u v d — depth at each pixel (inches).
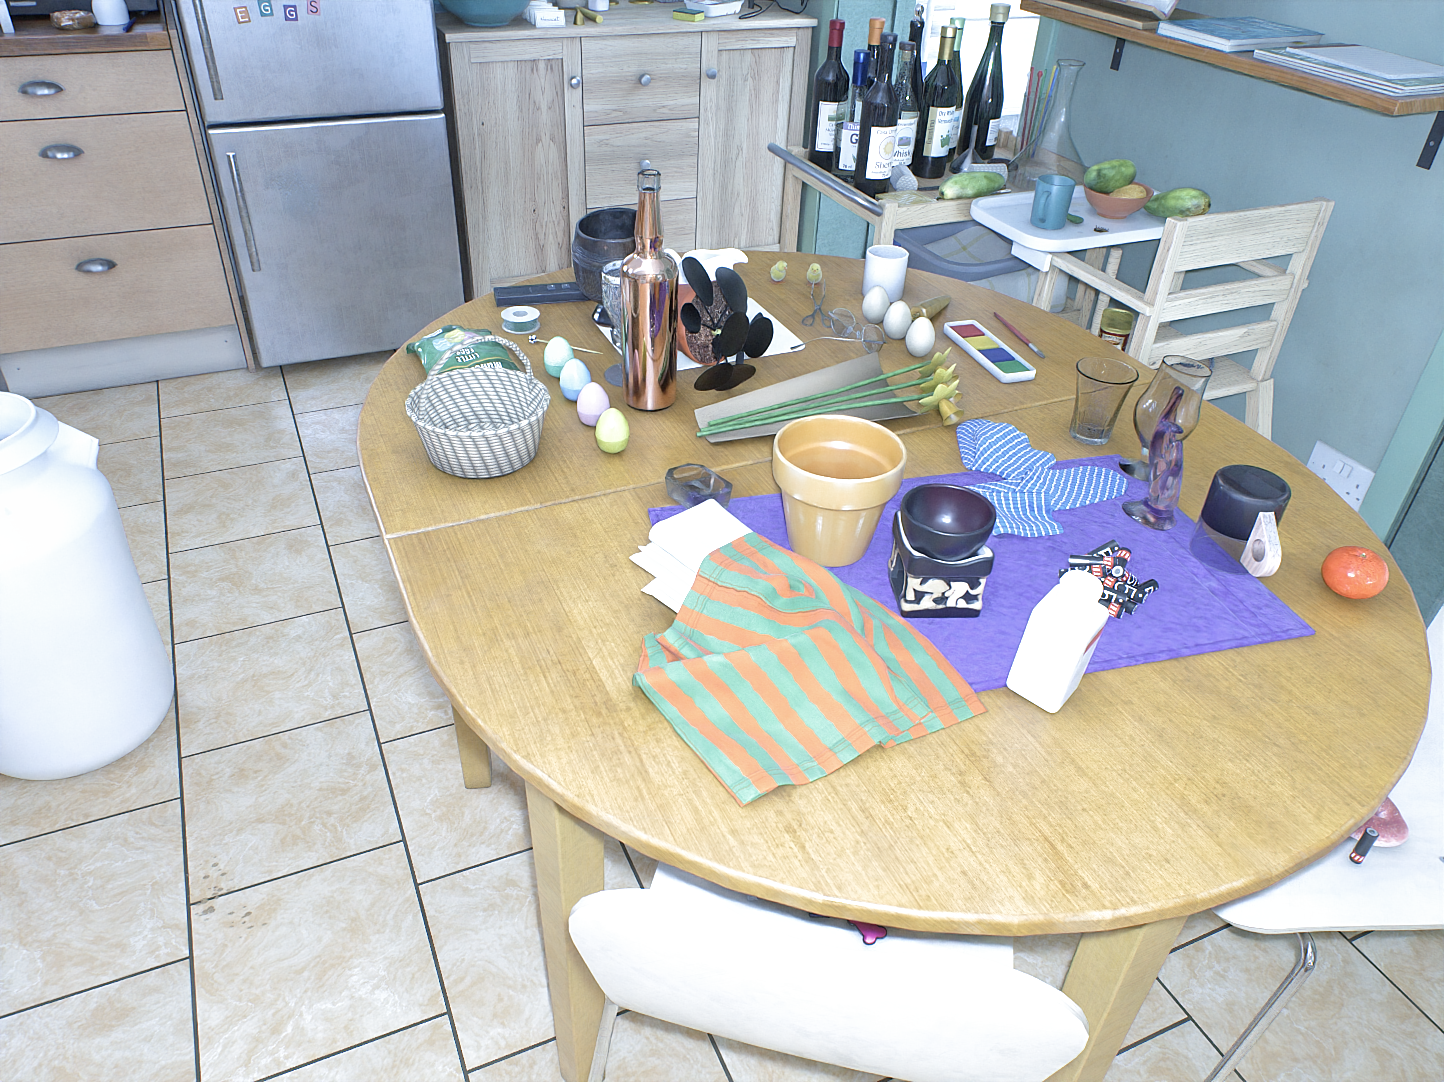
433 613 43.09
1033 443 56.24
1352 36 73.27
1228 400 89.11
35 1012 59.16
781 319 68.06
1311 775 37.67
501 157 126.34
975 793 36.41
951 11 145.88
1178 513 50.93
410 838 69.73
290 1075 56.85
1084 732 38.98
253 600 88.88
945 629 43.22
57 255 107.39
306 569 92.55
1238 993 62.88
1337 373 79.56
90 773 73.16
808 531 45.11
